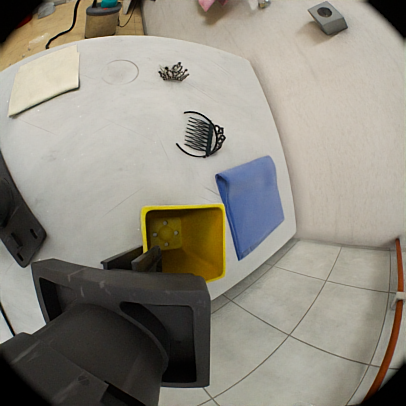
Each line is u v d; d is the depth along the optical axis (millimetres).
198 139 251
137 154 202
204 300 53
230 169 272
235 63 317
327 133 285
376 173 203
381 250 200
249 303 263
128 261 107
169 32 623
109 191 183
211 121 262
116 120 184
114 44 160
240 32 325
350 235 291
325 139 296
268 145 357
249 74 343
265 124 357
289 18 180
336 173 298
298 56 244
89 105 159
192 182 247
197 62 255
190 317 63
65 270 50
